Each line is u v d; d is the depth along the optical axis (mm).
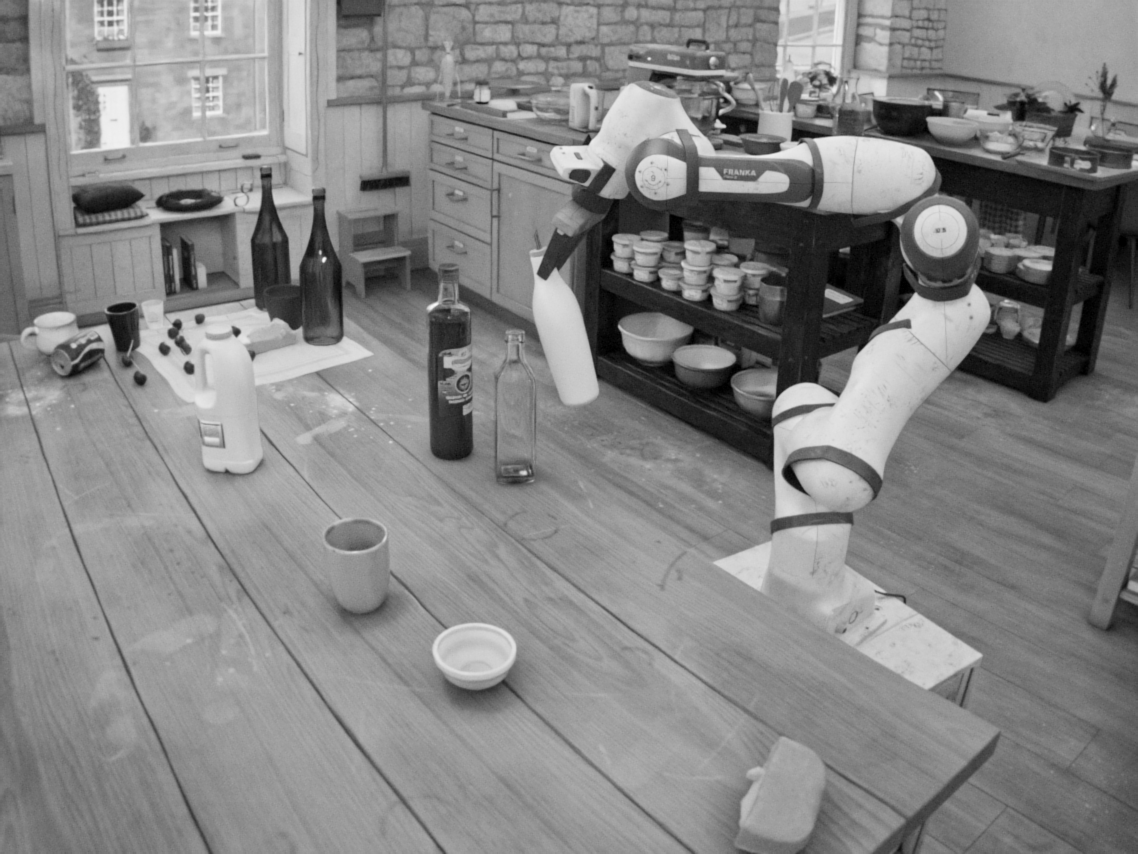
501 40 5096
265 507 1272
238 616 1026
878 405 1206
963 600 2339
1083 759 1732
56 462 1313
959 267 1177
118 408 1518
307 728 862
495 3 5025
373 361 1817
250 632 1001
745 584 1170
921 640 1329
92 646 929
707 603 1129
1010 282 3672
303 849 710
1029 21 7356
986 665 2069
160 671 910
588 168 1392
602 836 758
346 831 737
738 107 4724
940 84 8003
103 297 3896
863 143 1288
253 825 728
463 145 4247
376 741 856
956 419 3451
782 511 1292
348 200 4653
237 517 1238
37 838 682
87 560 1086
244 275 4339
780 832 720
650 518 2740
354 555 1028
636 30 5705
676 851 743
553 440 3199
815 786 772
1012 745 1793
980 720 908
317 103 4413
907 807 791
